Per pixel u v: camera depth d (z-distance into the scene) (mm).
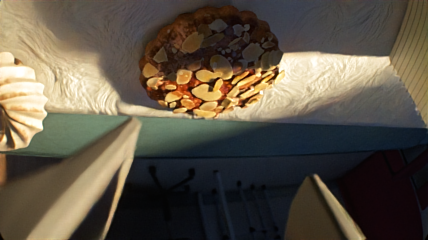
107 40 167
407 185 2299
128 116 233
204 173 2132
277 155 373
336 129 341
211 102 214
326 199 63
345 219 57
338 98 281
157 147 282
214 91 200
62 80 183
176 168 1965
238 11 166
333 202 63
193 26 161
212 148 308
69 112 211
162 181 2096
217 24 160
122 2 148
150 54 173
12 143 177
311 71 236
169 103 211
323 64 231
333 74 246
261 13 176
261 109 266
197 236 2227
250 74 199
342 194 3021
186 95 203
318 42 208
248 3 168
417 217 2091
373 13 191
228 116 264
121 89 205
